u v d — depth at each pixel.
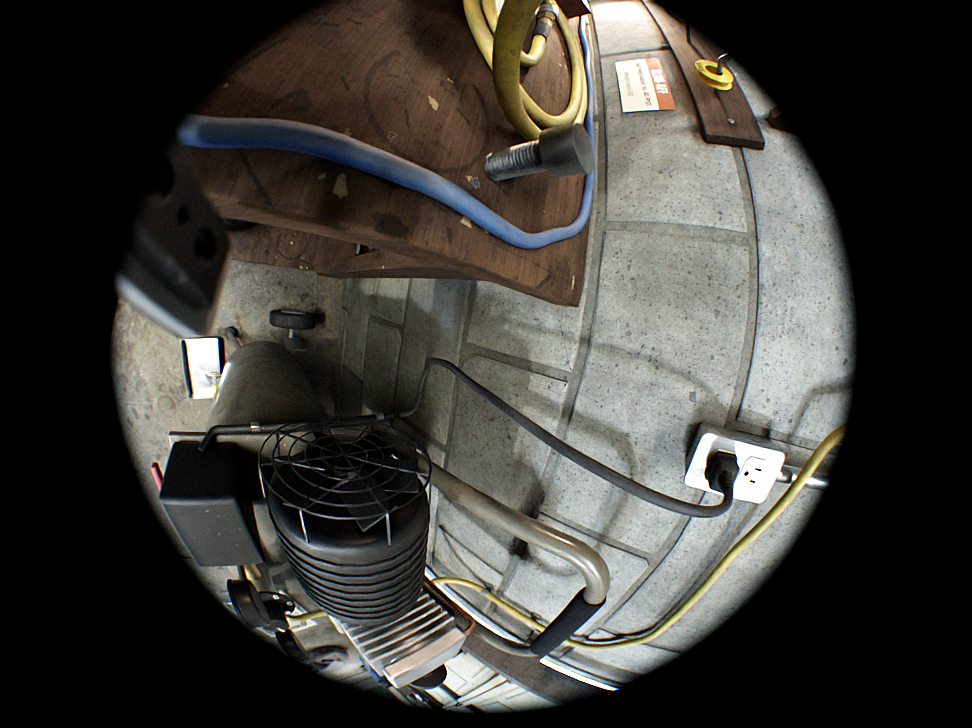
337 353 0.904
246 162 0.053
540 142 0.107
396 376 0.592
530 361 0.360
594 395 0.291
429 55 0.088
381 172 0.091
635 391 0.258
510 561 0.348
